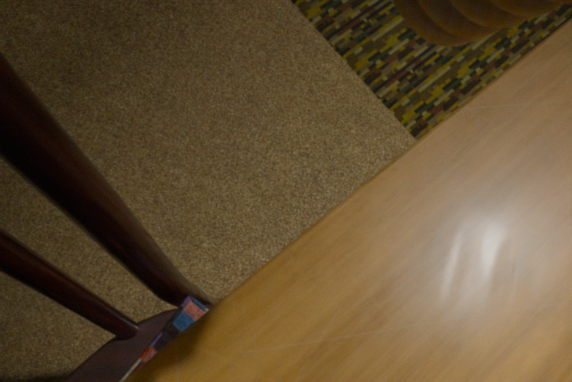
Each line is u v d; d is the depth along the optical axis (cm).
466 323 15.4
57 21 81.5
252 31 90.5
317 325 14.1
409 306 14.9
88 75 82.1
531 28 107.1
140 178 82.8
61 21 81.7
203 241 84.7
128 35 84.5
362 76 95.3
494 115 16.4
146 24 85.5
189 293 43.3
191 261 83.8
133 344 38.8
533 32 107.2
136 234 29.5
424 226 15.3
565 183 16.9
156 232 82.7
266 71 90.5
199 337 13.2
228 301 13.5
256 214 87.5
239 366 13.5
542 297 16.2
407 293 15.0
